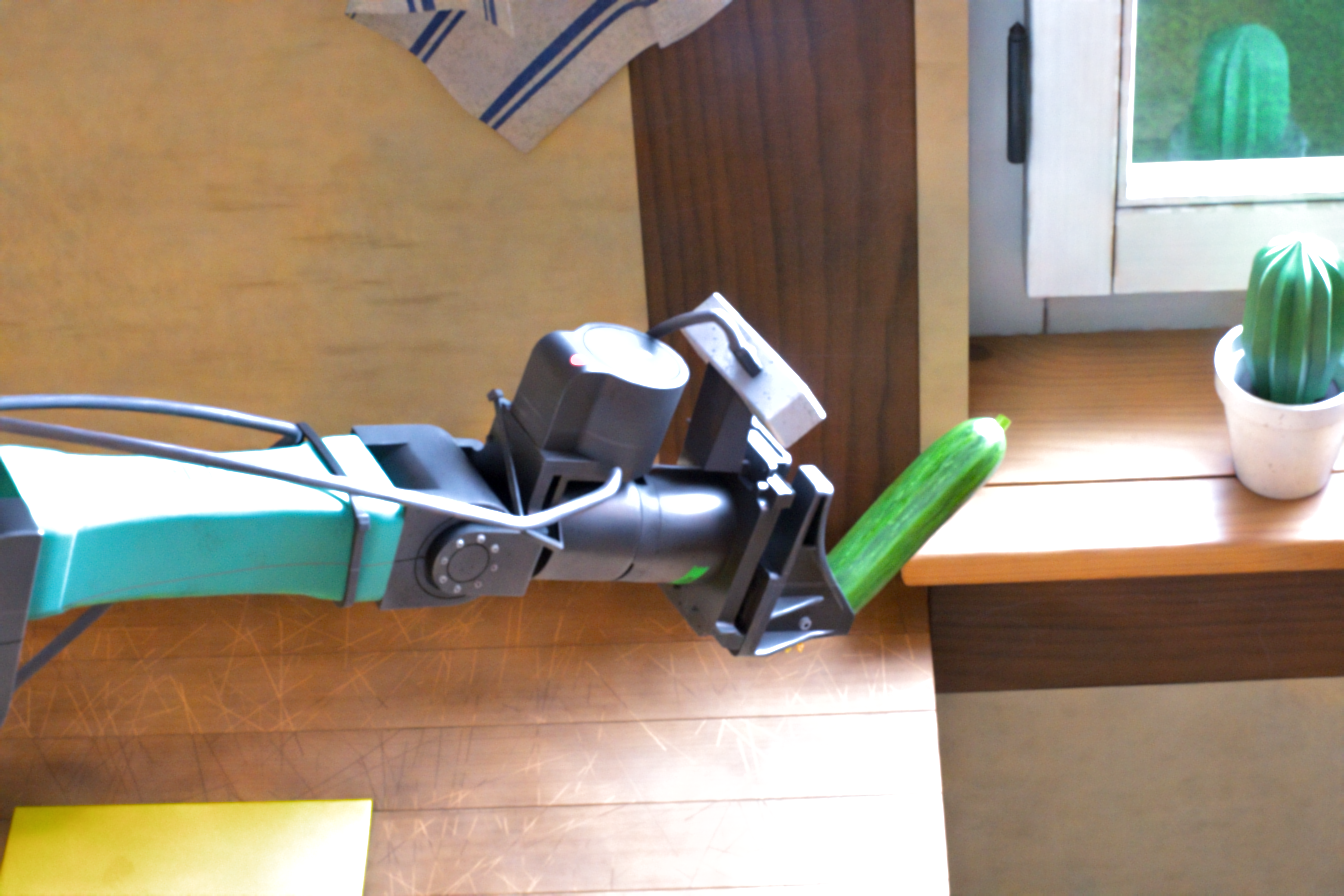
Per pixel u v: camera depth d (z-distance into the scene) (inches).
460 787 65.38
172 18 61.28
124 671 68.78
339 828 64.52
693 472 59.46
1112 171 67.77
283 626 69.61
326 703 67.60
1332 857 76.19
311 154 63.33
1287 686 72.45
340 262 65.06
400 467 56.09
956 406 67.25
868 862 63.00
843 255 64.67
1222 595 70.56
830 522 69.34
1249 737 73.54
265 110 62.65
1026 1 66.05
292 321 66.07
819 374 66.68
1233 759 74.01
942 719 73.27
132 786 65.97
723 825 64.06
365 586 55.19
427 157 63.34
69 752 66.88
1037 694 72.71
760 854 63.37
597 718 66.73
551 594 69.88
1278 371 65.46
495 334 66.21
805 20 61.04
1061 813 75.26
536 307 65.74
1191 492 67.92
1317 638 71.38
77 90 62.39
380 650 68.82
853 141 62.85
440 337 66.28
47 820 65.17
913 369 66.55
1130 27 65.53
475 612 69.58
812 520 59.67
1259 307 64.87
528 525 55.18
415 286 65.43
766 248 64.59
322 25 61.35
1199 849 76.03
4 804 65.76
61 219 64.44
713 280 65.14
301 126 62.89
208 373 67.00
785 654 67.90
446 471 55.98
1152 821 75.41
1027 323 72.44
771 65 61.73
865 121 62.54
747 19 61.05
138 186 63.89
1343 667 71.96
